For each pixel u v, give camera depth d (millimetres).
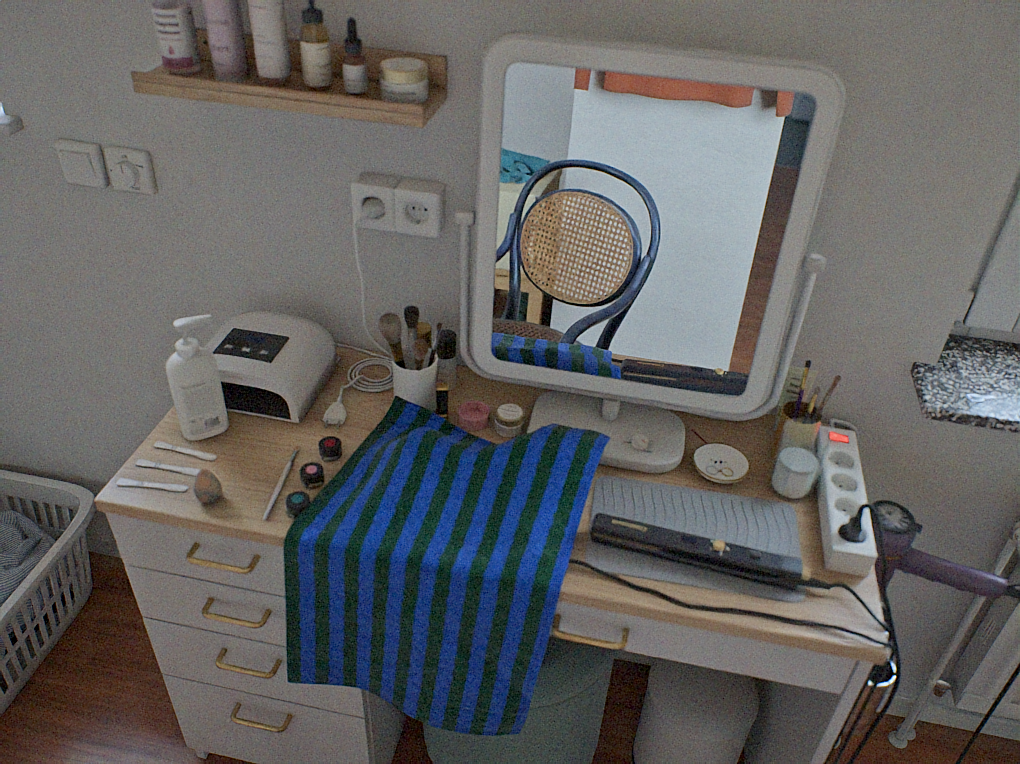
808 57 1130
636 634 1178
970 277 1261
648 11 1137
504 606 1176
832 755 1781
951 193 1195
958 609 1655
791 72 1039
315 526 1203
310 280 1509
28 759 1696
